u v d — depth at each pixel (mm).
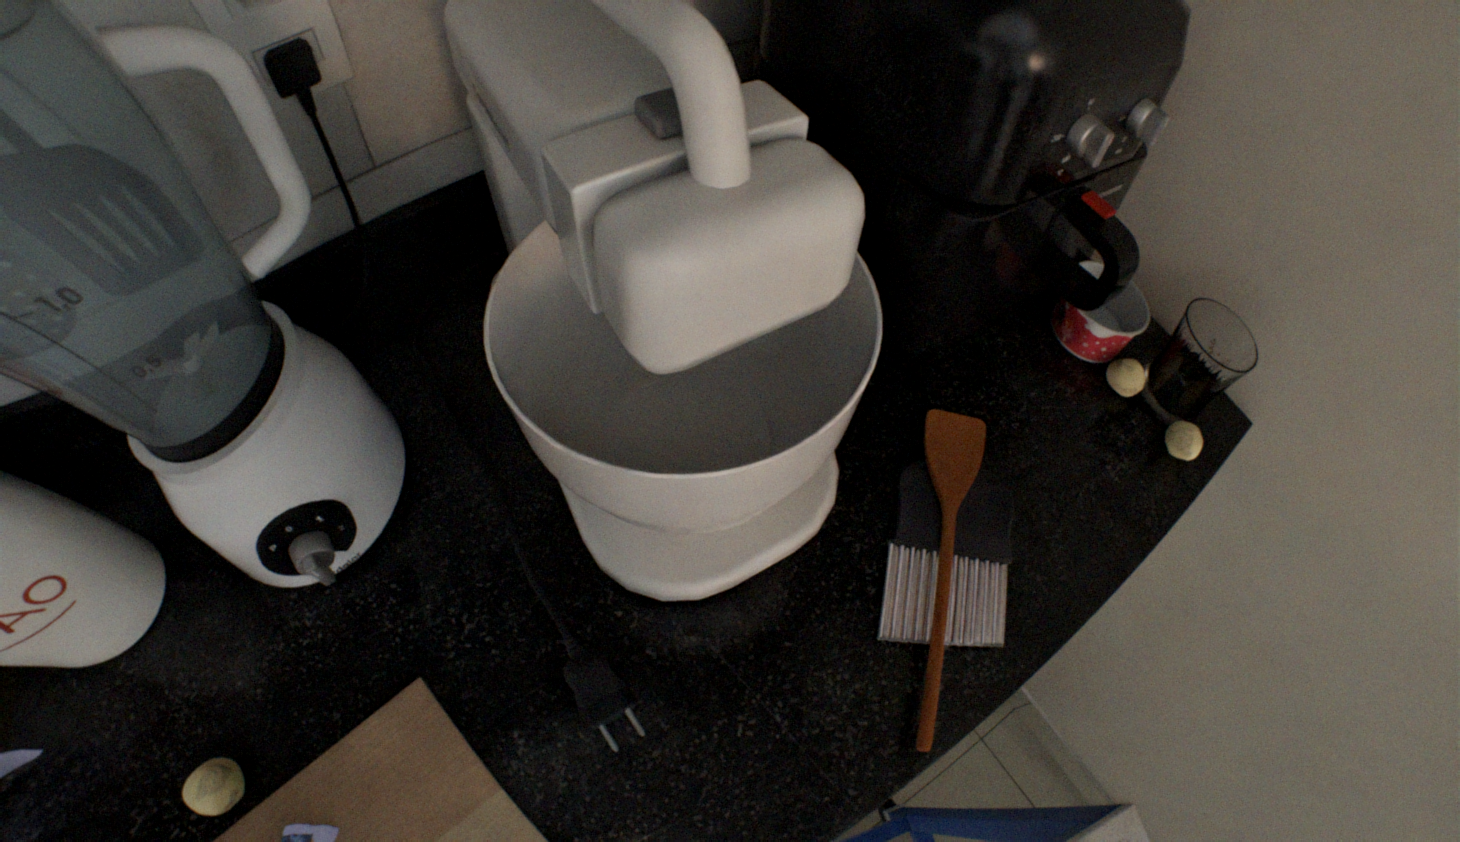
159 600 387
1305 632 554
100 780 327
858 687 400
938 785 1136
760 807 358
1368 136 352
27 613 302
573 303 413
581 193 222
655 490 287
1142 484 485
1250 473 560
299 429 340
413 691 379
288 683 374
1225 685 688
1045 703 1121
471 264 576
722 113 203
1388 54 330
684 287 213
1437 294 358
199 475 298
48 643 321
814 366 424
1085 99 340
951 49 323
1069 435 508
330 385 370
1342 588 500
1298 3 351
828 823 354
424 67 445
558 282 393
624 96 253
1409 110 333
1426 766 503
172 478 297
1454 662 446
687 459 436
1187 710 770
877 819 1102
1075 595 435
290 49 346
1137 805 964
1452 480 394
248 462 315
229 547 340
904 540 439
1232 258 487
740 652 411
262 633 390
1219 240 491
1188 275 540
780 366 452
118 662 366
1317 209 398
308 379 351
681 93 202
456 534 443
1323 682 553
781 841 347
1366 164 359
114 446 461
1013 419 514
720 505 308
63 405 410
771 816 356
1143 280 592
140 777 329
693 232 211
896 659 410
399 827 330
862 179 452
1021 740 1181
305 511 348
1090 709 995
